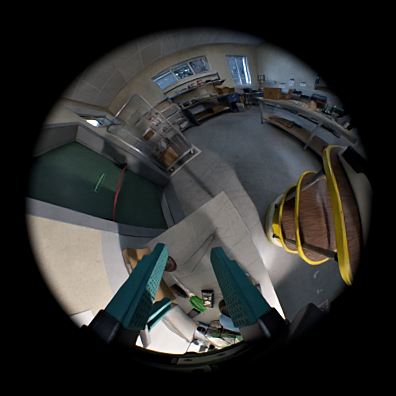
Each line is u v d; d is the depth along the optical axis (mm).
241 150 1097
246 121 1184
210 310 76
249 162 996
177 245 218
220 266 54
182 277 177
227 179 1102
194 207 1219
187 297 123
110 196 471
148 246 279
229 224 175
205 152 1420
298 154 442
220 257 66
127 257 164
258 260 111
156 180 1438
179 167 1613
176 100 1083
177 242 221
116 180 615
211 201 209
